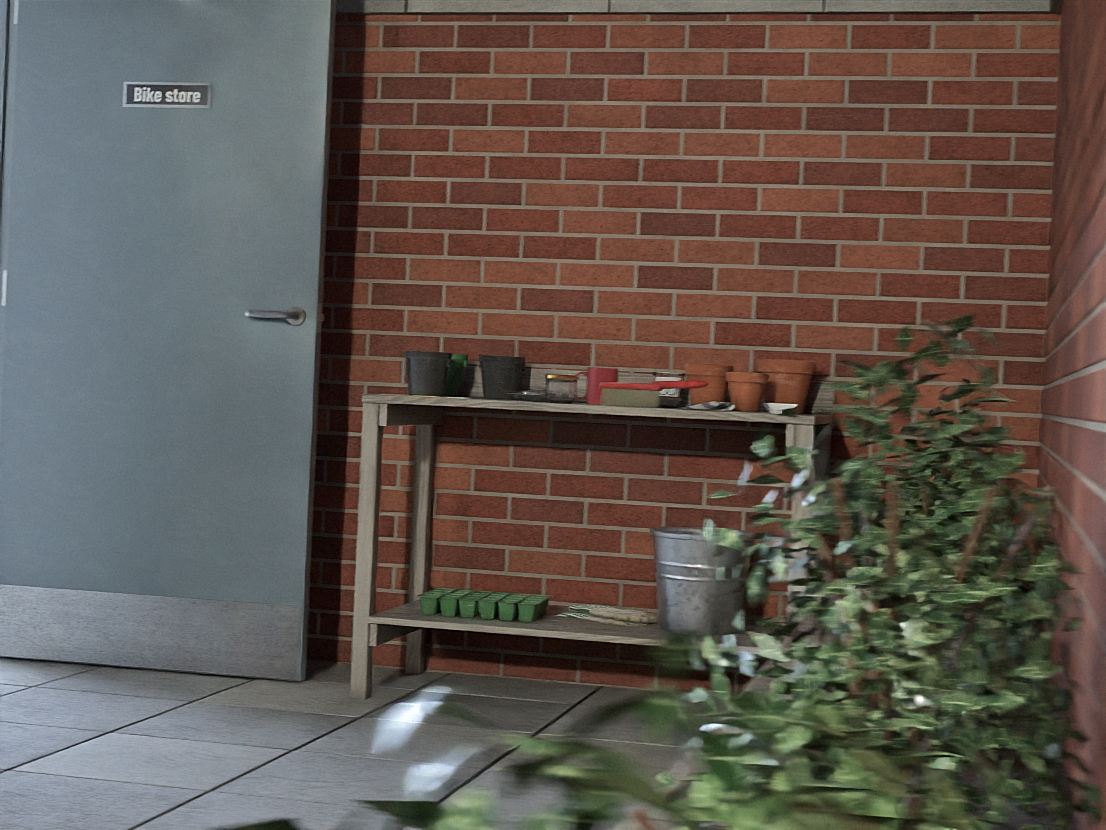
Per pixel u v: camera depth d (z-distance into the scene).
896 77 4.995
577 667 5.210
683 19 5.127
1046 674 1.682
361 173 5.351
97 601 5.101
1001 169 4.927
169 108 5.052
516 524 5.246
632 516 5.166
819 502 1.764
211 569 5.035
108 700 4.612
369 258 5.346
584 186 5.195
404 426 5.322
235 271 5.016
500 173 5.253
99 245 5.095
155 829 3.346
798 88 5.053
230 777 3.805
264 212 4.999
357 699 4.795
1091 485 2.346
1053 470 3.655
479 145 5.267
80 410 5.109
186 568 5.049
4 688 4.714
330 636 5.383
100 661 5.100
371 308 5.347
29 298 5.138
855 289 5.019
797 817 0.487
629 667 5.170
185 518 5.049
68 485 5.118
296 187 4.980
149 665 5.071
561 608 5.149
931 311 4.971
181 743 4.125
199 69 5.034
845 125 5.023
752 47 5.083
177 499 5.053
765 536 1.804
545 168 5.221
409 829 3.435
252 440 5.009
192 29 5.037
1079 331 2.804
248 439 5.011
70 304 5.114
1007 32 4.922
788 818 0.483
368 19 5.344
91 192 5.099
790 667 2.879
